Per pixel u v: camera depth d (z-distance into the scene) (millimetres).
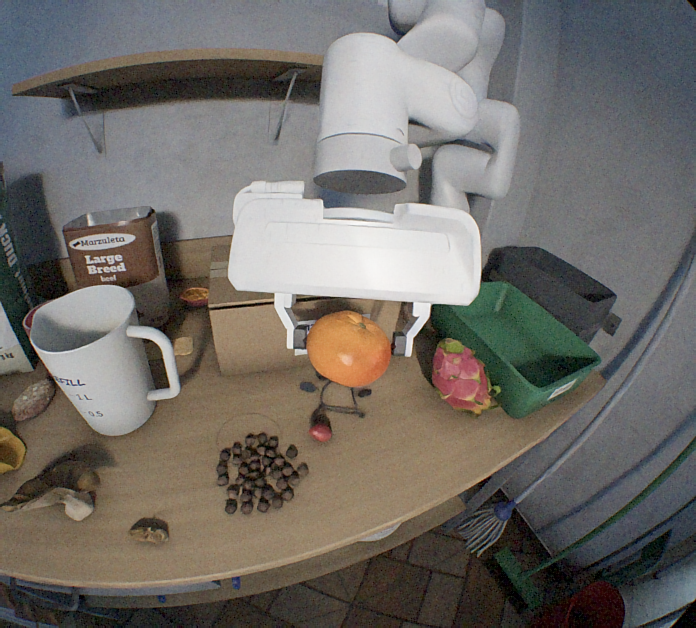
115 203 519
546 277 617
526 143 694
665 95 329
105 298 329
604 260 624
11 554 132
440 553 860
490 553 838
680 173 369
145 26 355
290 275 232
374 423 381
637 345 549
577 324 556
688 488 340
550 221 768
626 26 326
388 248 229
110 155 466
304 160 632
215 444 329
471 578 762
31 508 151
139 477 272
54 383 348
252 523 256
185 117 491
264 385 419
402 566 824
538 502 843
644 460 496
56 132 387
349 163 201
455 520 872
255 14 420
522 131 668
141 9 329
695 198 348
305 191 673
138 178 515
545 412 401
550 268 775
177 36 393
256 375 434
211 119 513
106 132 438
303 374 445
